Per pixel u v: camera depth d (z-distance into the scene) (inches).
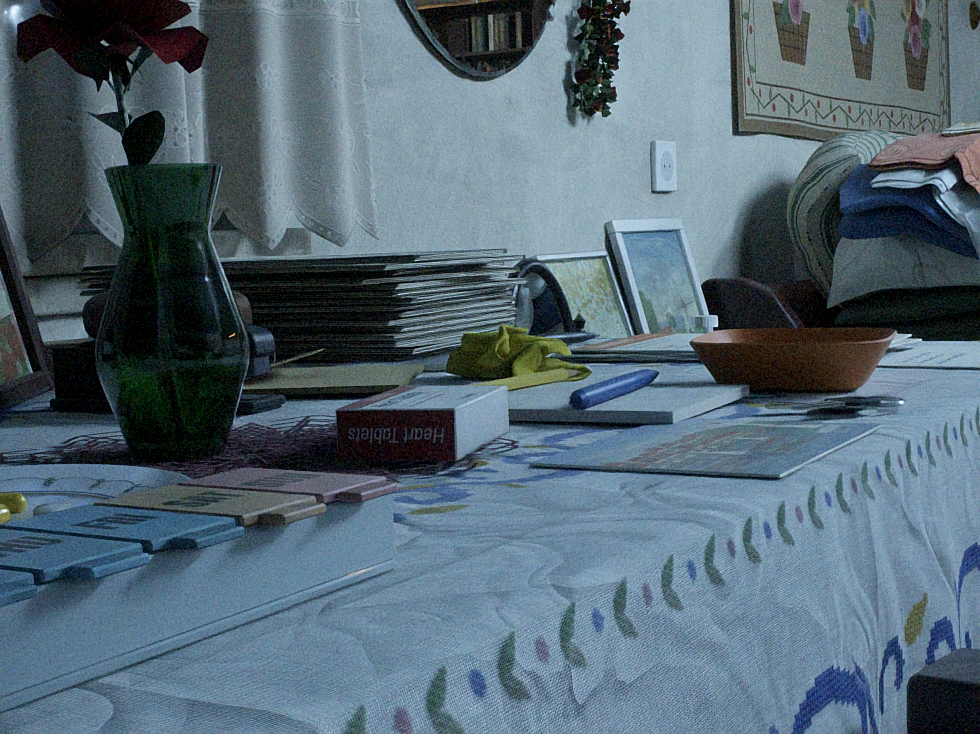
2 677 12.61
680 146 106.26
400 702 13.26
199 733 12.05
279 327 46.39
